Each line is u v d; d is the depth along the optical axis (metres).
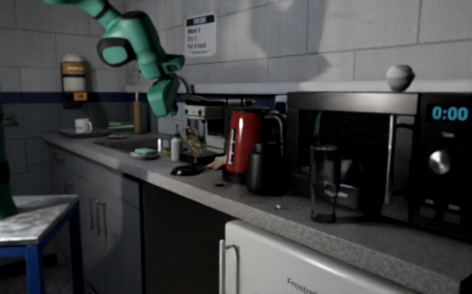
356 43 1.350
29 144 2.511
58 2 1.047
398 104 0.773
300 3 1.528
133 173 1.453
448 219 0.714
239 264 0.990
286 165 1.031
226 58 1.924
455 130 0.694
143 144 2.213
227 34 1.901
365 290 0.701
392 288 0.681
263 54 1.718
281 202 0.973
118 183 1.685
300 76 1.562
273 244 0.886
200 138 2.156
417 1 1.174
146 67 1.117
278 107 1.576
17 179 2.494
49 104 2.554
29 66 2.455
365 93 0.829
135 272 1.627
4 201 1.023
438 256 0.658
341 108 0.879
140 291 1.604
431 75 1.162
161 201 1.596
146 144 2.224
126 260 1.694
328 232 0.767
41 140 2.552
